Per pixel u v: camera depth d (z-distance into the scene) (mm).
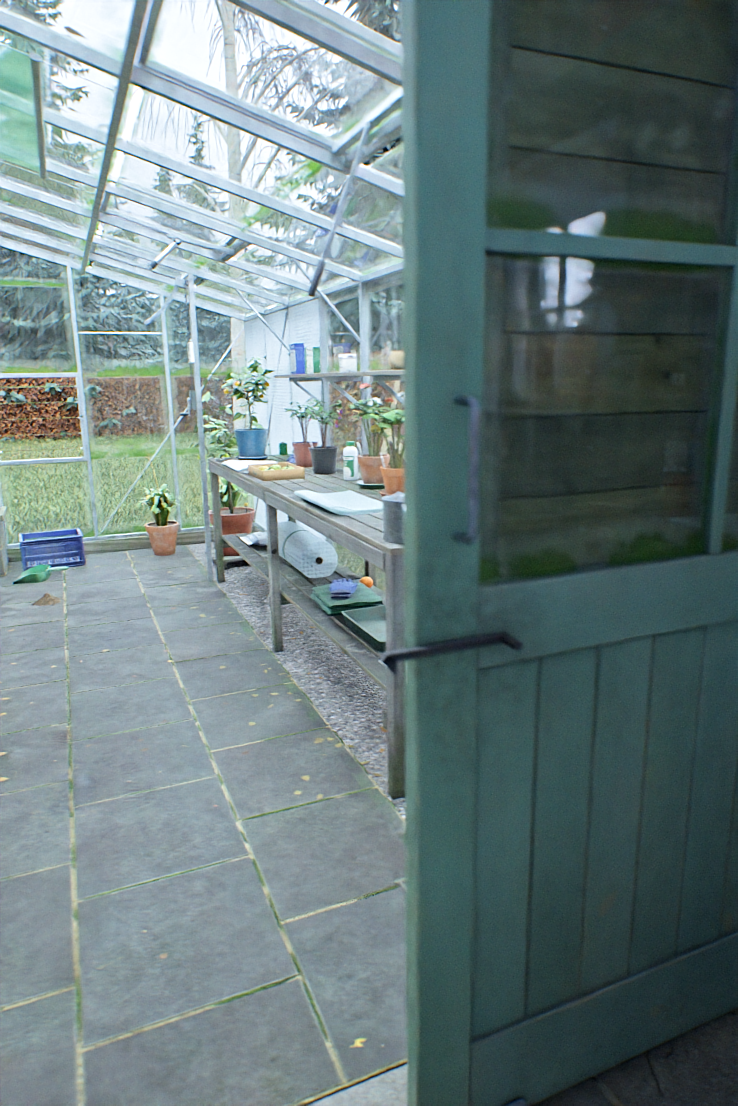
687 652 1214
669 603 1161
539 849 1172
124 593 4459
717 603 1204
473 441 907
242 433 4240
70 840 2058
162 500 5277
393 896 1814
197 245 3462
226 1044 1417
